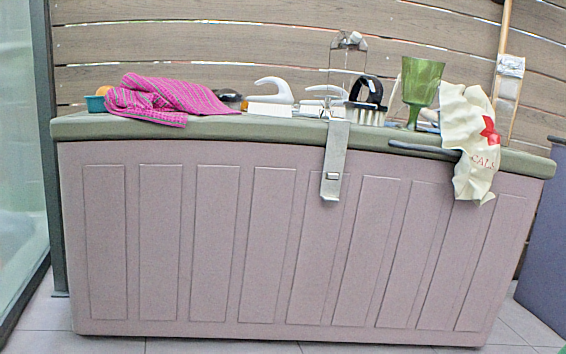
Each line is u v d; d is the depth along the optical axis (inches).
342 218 33.74
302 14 41.11
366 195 32.22
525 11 34.63
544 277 43.71
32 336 44.74
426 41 40.01
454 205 31.34
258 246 35.92
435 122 37.13
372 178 31.37
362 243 34.52
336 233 34.38
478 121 25.73
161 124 31.01
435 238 33.36
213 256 36.89
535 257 45.09
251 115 31.45
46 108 41.40
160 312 40.49
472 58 39.77
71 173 34.25
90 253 37.90
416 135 28.74
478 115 25.65
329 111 31.01
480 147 26.55
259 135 30.61
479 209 31.08
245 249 36.36
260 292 38.27
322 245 35.13
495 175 29.33
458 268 34.34
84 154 33.29
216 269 37.53
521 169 28.17
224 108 32.58
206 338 43.29
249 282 37.86
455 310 36.83
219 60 45.46
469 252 33.34
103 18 44.01
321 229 34.37
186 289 39.08
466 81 41.51
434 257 34.32
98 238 37.06
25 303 50.54
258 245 35.87
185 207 34.93
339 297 37.60
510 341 40.95
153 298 39.76
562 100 39.32
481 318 36.70
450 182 30.48
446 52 40.17
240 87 46.92
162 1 42.33
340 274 36.52
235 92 34.63
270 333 40.67
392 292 36.62
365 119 31.69
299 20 41.55
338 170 31.04
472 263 33.99
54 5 43.49
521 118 42.21
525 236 31.64
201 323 40.87
